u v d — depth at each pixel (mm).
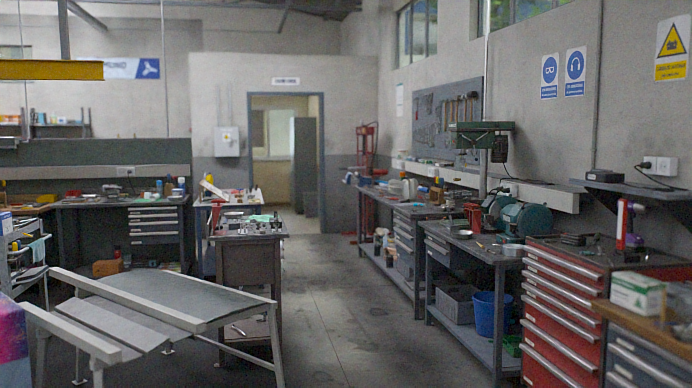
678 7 2477
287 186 11043
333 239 7686
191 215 5773
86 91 10127
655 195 2315
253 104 10721
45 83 9981
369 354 3775
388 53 7375
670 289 2069
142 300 2795
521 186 3576
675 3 2494
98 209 5591
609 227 2990
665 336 1765
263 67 7647
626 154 2841
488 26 4312
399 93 6909
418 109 6121
